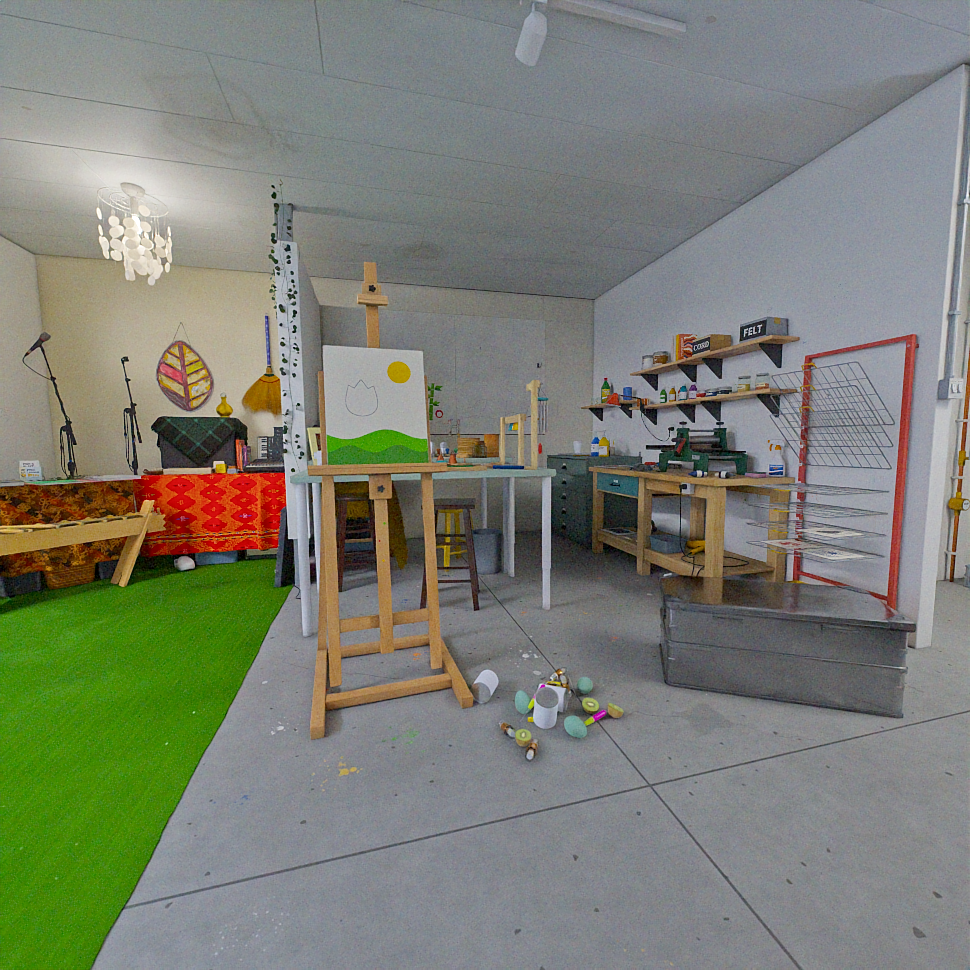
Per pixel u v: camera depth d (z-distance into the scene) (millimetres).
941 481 2052
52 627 2427
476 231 3328
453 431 4665
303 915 937
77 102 2048
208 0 1583
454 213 3065
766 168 2587
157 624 2456
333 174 2610
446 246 3579
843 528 2314
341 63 1849
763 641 1690
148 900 971
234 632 2343
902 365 2120
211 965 849
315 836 1126
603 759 1390
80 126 2201
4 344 3321
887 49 1804
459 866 1043
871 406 2257
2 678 1897
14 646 2200
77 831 1141
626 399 4160
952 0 1604
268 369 4139
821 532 2209
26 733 1533
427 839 1115
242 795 1259
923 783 1283
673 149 2412
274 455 4155
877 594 2212
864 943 877
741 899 963
